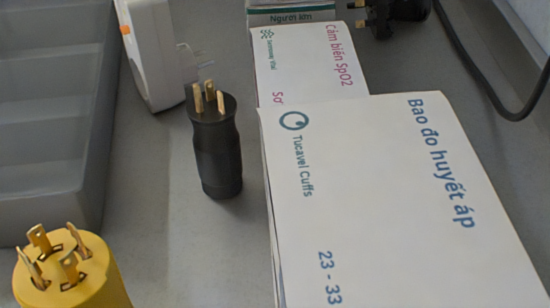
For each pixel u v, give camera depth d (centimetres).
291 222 28.7
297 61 48.0
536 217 41.3
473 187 30.2
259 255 39.5
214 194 42.7
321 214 29.1
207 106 38.6
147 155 46.8
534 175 44.3
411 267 26.7
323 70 47.0
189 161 46.2
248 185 44.2
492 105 50.4
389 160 31.7
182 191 43.9
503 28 52.8
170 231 41.1
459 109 50.1
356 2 56.1
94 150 41.6
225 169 40.7
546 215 41.4
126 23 46.6
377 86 52.6
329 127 33.8
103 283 29.2
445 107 34.8
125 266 39.0
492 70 54.0
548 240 39.9
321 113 34.7
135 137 48.4
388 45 57.3
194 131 39.3
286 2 54.5
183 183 44.5
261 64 47.8
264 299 37.0
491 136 47.5
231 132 39.3
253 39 50.6
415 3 59.1
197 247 40.1
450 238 27.8
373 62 55.3
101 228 41.4
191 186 44.2
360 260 27.0
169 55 47.2
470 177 30.7
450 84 52.6
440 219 28.7
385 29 56.2
